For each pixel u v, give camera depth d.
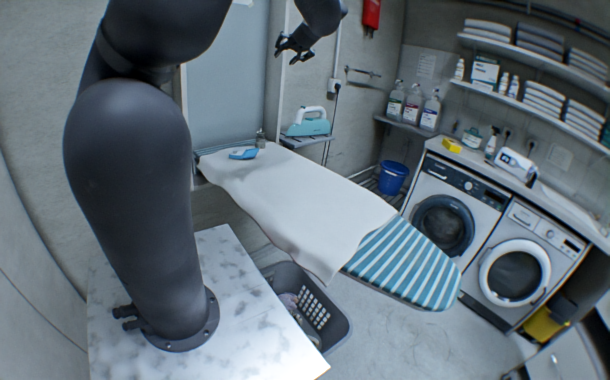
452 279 0.330
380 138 1.912
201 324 0.257
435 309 0.284
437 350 0.813
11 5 0.261
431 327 0.952
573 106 0.425
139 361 0.211
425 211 1.211
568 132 0.535
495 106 1.020
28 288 0.397
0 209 0.369
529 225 0.638
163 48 0.118
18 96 0.406
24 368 0.217
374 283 0.351
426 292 0.314
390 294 0.345
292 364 0.231
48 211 0.603
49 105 0.487
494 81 0.884
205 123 0.858
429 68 1.373
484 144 1.172
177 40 0.117
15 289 0.332
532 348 0.534
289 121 1.134
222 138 0.937
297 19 0.871
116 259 0.156
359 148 1.724
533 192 0.628
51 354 0.349
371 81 1.436
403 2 1.278
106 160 0.106
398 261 0.388
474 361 0.671
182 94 0.652
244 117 0.954
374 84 1.476
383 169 1.711
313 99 1.166
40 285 0.474
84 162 0.101
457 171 1.007
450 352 0.776
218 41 0.727
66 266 0.716
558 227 0.490
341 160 1.623
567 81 0.462
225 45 0.750
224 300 0.316
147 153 0.119
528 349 0.547
